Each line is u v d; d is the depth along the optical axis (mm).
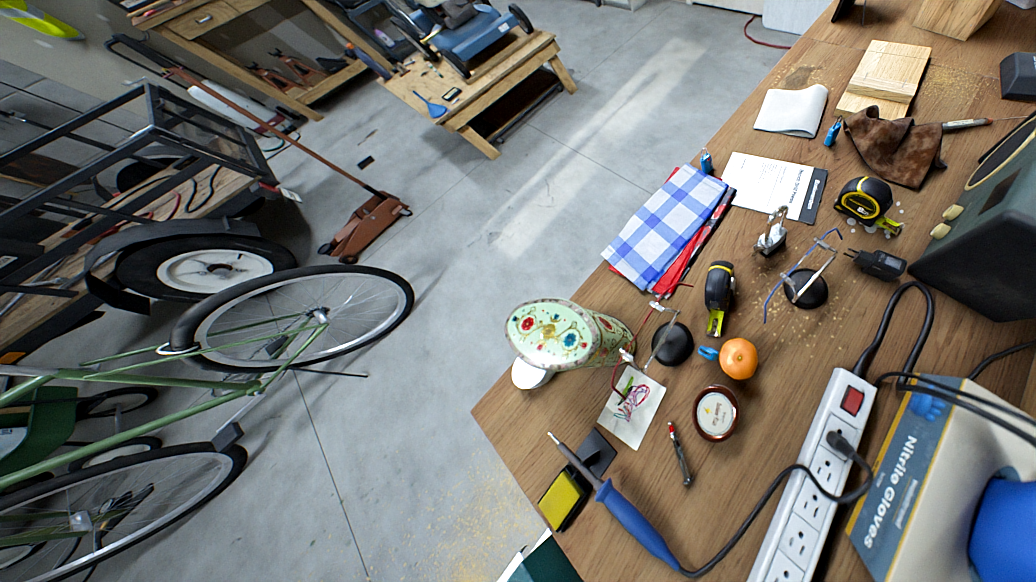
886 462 299
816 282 405
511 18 1855
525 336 318
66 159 2181
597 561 319
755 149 560
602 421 381
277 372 1207
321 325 1230
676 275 455
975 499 233
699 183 526
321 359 1338
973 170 466
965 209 369
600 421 382
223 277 1627
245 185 1612
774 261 448
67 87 2068
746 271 448
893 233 439
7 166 2011
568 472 352
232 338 1706
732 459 342
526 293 1531
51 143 2115
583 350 301
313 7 2463
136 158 1751
